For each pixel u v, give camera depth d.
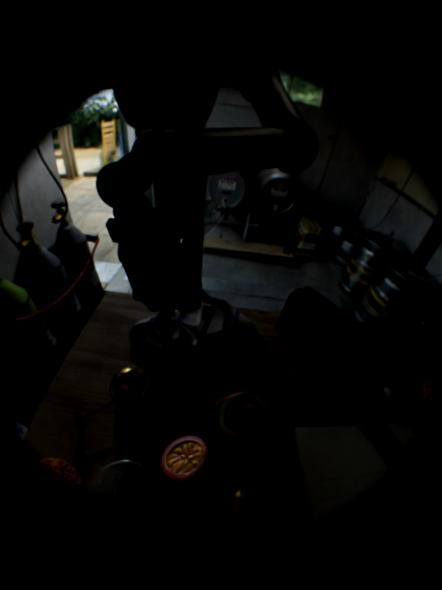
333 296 1.897
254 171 2.246
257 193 1.988
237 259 2.174
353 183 2.212
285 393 0.310
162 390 0.296
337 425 0.278
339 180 2.212
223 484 0.206
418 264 1.440
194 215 0.941
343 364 0.279
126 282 1.769
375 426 0.277
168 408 0.280
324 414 0.291
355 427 0.275
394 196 1.844
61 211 0.837
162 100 0.515
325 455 0.249
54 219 0.816
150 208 0.284
